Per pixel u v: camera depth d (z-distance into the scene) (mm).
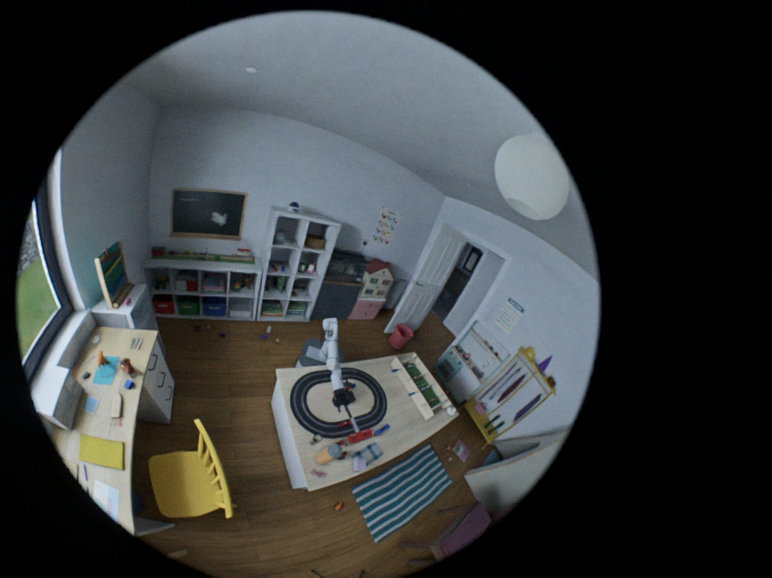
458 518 546
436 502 942
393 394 1456
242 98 1055
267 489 1017
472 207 2187
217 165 1668
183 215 1861
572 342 786
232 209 2025
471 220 2247
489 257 2958
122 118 569
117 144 689
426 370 1644
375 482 1176
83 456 288
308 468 859
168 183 1581
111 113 427
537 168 251
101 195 764
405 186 2391
